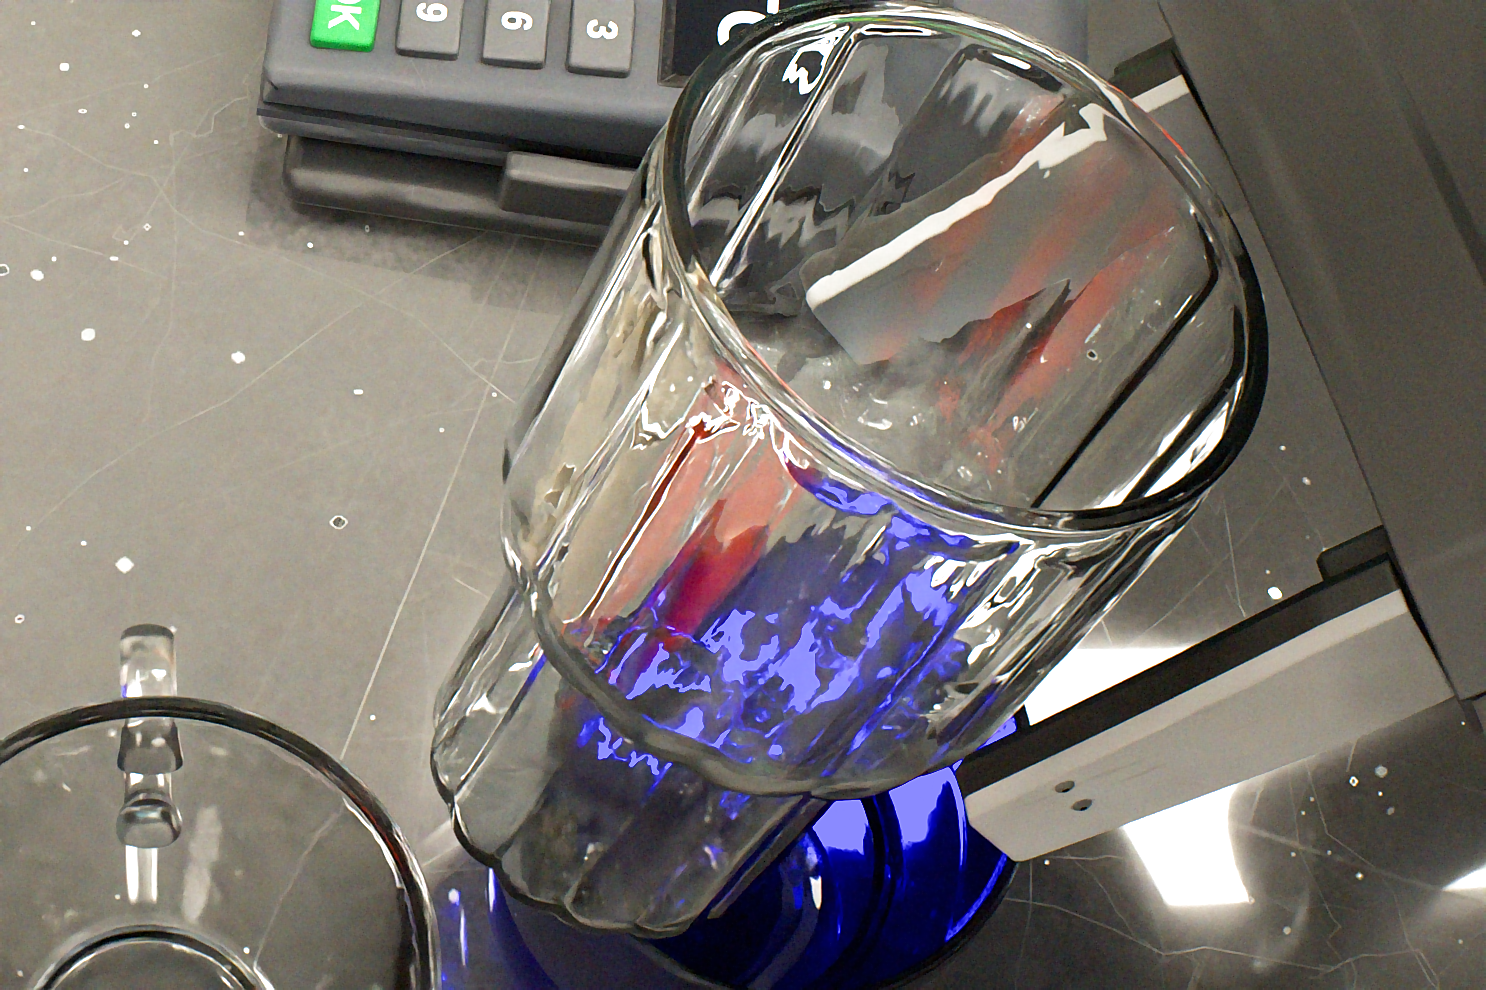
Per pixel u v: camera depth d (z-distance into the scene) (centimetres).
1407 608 29.0
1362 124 31.1
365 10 55.5
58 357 56.2
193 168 58.4
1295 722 30.9
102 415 55.5
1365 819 51.5
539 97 54.6
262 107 56.2
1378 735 52.4
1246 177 31.7
